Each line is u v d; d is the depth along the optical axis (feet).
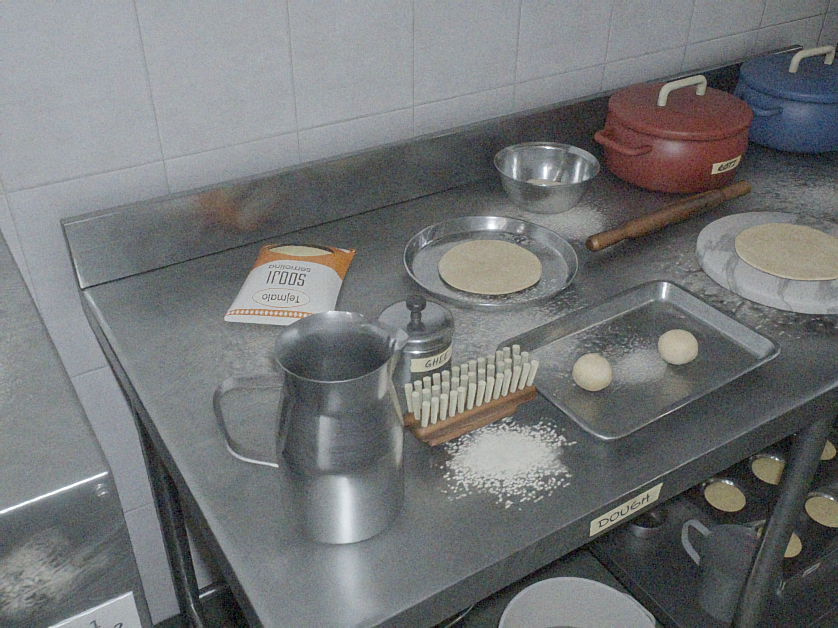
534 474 2.839
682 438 2.991
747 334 3.411
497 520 2.671
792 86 4.861
